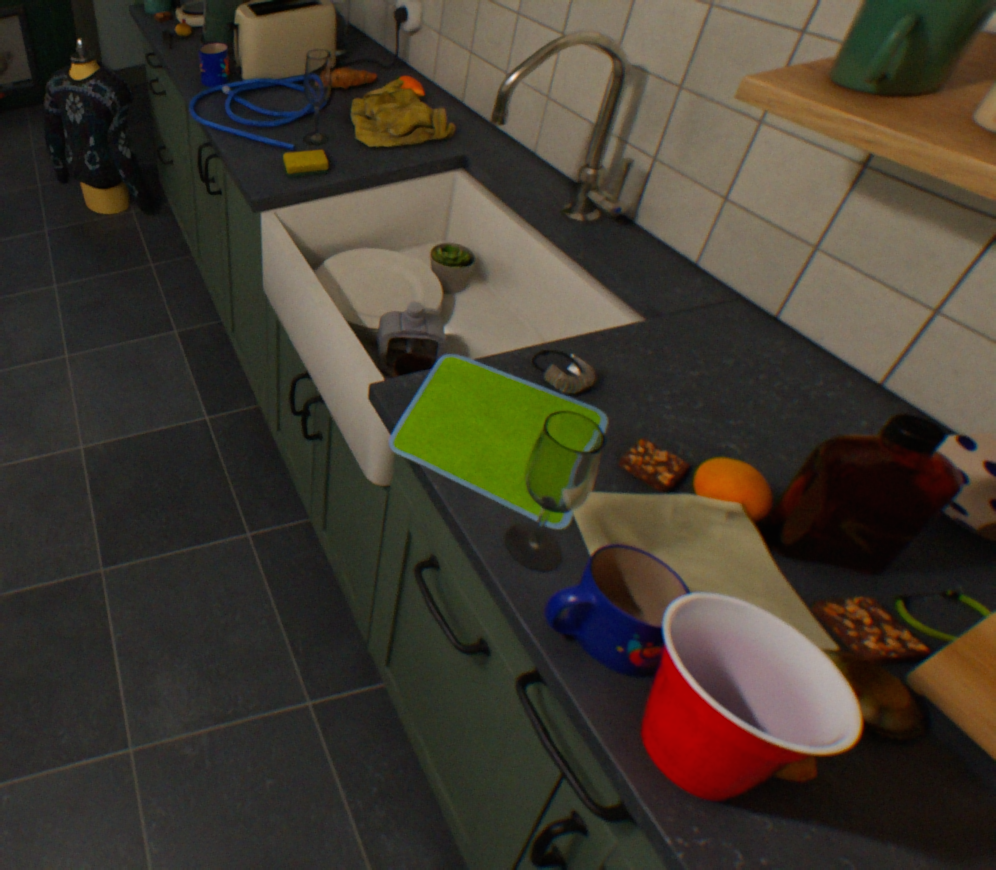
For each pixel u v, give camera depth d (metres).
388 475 1.190
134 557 1.851
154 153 3.574
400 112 1.604
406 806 1.376
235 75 2.047
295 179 1.561
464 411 1.010
